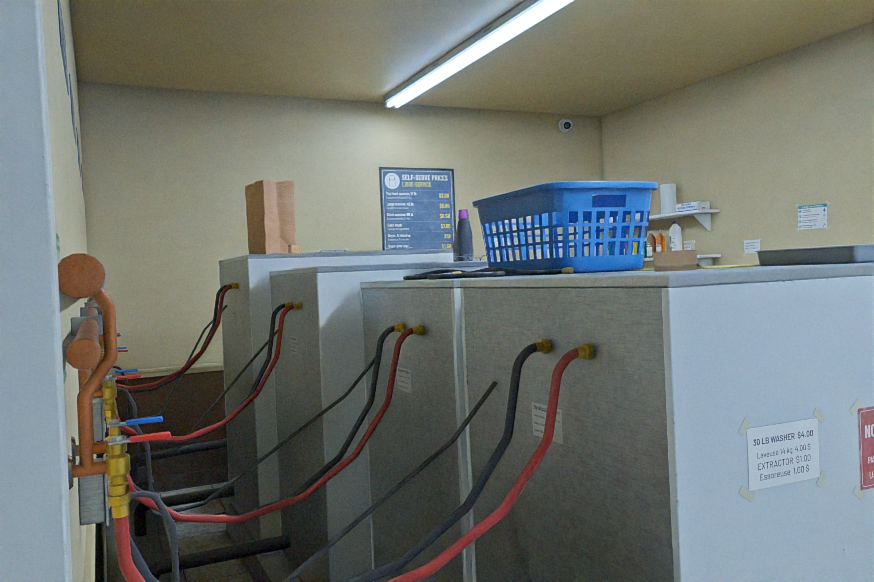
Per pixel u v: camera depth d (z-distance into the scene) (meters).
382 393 2.385
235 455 3.787
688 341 1.179
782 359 1.268
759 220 4.910
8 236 0.624
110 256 4.725
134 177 4.786
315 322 2.566
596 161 6.347
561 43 4.262
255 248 3.541
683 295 1.175
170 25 3.705
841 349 1.330
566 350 1.428
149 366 4.821
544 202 2.173
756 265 1.784
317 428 2.606
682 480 1.173
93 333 0.916
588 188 2.152
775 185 4.785
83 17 3.558
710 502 1.198
